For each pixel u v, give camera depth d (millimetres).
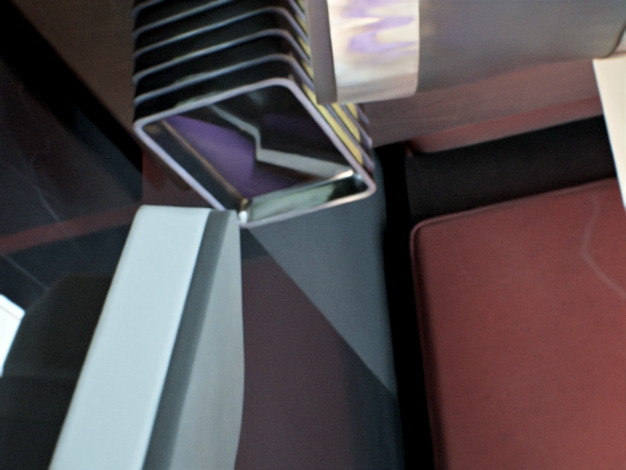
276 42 426
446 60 284
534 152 1163
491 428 1001
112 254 559
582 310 1017
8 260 464
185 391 71
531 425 989
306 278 873
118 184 582
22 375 78
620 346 993
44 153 513
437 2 264
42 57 530
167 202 639
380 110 573
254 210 510
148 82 441
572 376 995
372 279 1078
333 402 864
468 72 294
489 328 1038
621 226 1040
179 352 74
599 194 1066
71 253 518
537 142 1166
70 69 527
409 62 282
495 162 1172
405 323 1176
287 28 432
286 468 733
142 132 442
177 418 69
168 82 436
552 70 553
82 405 70
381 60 279
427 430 1170
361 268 1046
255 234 780
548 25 280
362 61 279
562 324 1018
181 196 661
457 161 1186
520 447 984
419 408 1156
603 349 997
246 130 464
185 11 448
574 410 983
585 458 963
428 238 1104
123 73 531
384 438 988
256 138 469
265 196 509
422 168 1195
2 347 428
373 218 1137
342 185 498
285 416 753
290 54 426
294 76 424
